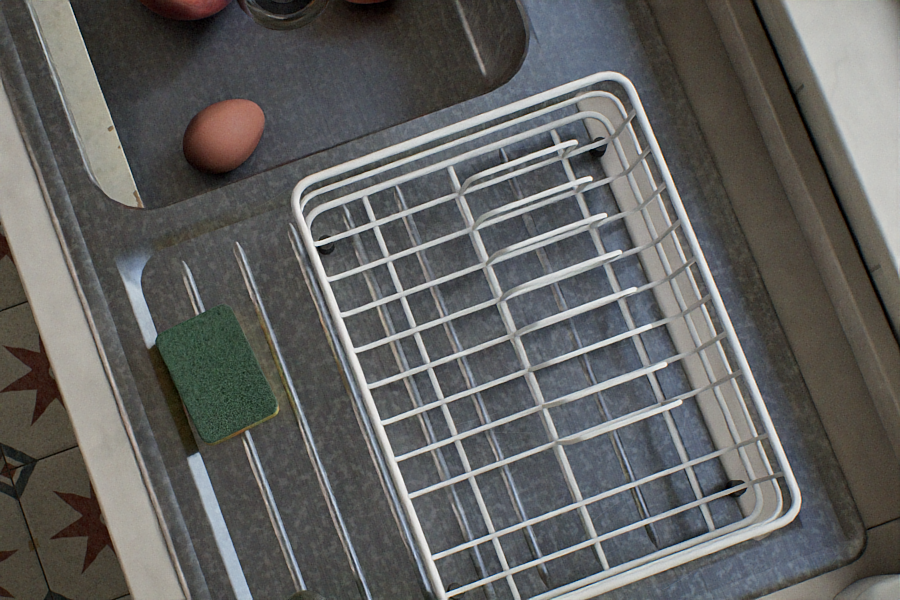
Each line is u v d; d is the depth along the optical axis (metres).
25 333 2.342
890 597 1.259
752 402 1.422
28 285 1.439
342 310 1.439
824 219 1.396
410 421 1.426
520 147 1.460
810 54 1.292
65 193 1.447
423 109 1.636
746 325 1.431
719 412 1.423
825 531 1.406
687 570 1.402
